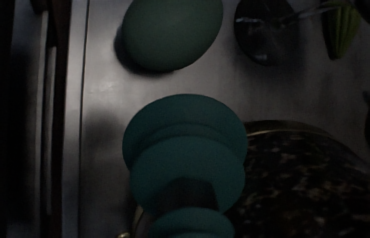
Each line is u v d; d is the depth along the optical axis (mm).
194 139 65
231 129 78
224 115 77
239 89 269
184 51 195
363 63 325
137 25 187
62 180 191
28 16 500
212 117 75
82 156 224
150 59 196
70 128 193
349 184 131
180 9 185
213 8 201
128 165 83
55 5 989
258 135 182
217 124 76
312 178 136
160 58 194
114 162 232
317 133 190
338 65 311
